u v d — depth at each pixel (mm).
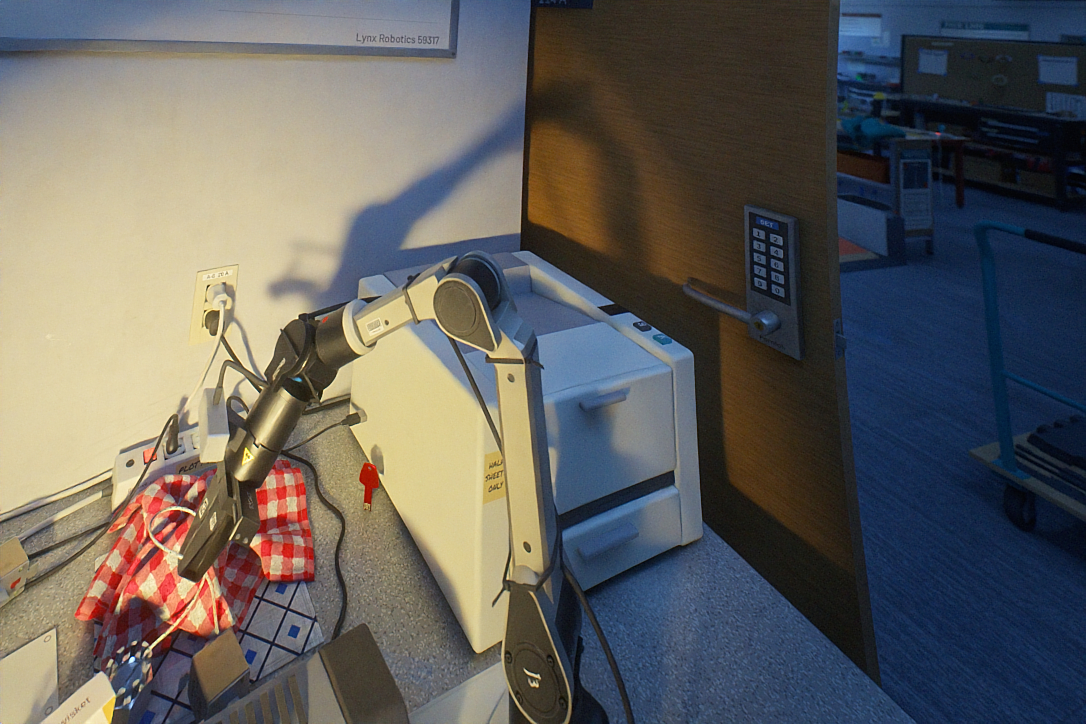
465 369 788
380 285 1091
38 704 748
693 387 984
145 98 1020
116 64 999
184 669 771
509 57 1400
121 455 1001
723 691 809
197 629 783
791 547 1106
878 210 4709
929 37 8056
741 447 1154
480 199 1361
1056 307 4216
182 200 1051
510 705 673
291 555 875
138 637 786
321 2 1162
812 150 1077
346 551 902
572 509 869
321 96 1171
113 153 999
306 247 1160
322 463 1040
